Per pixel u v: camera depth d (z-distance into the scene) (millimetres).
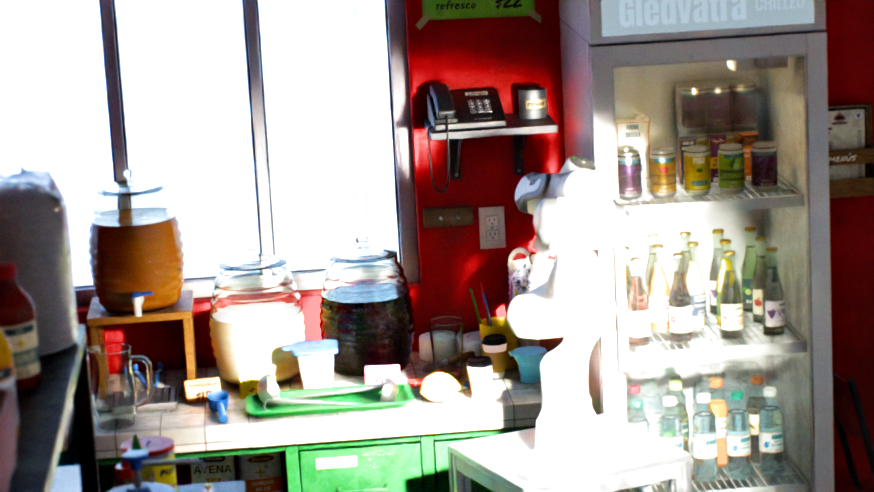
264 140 6278
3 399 3431
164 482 4538
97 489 4347
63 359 4068
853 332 6477
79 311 6275
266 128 6292
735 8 5651
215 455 5820
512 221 6326
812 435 5898
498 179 6298
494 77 6239
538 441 5520
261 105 6257
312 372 5981
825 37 5682
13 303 3840
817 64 5695
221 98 6266
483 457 5519
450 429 5832
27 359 3864
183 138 6280
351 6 6245
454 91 6203
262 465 6232
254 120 6264
